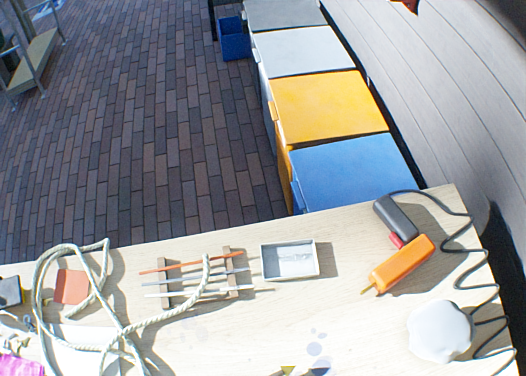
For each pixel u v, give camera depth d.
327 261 0.658
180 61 2.366
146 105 2.143
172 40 2.518
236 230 0.693
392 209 0.671
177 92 2.194
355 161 1.177
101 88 2.264
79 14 3.002
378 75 1.349
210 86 2.212
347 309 0.609
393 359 0.556
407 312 0.601
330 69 1.427
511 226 0.730
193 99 2.153
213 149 1.942
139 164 1.901
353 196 1.107
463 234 0.678
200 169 1.875
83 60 2.479
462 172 0.927
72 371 0.527
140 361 0.539
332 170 1.159
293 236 0.685
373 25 1.266
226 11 2.724
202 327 0.595
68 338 0.563
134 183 1.835
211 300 0.613
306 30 1.582
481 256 0.650
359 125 1.260
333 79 1.390
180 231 1.690
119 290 0.627
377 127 1.256
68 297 0.610
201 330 0.592
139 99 2.175
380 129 1.251
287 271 0.647
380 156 1.188
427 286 0.625
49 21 3.057
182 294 0.611
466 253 0.655
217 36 2.518
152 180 1.845
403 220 0.658
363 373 0.547
